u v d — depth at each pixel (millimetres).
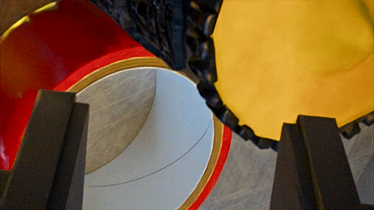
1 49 401
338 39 255
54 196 123
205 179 427
